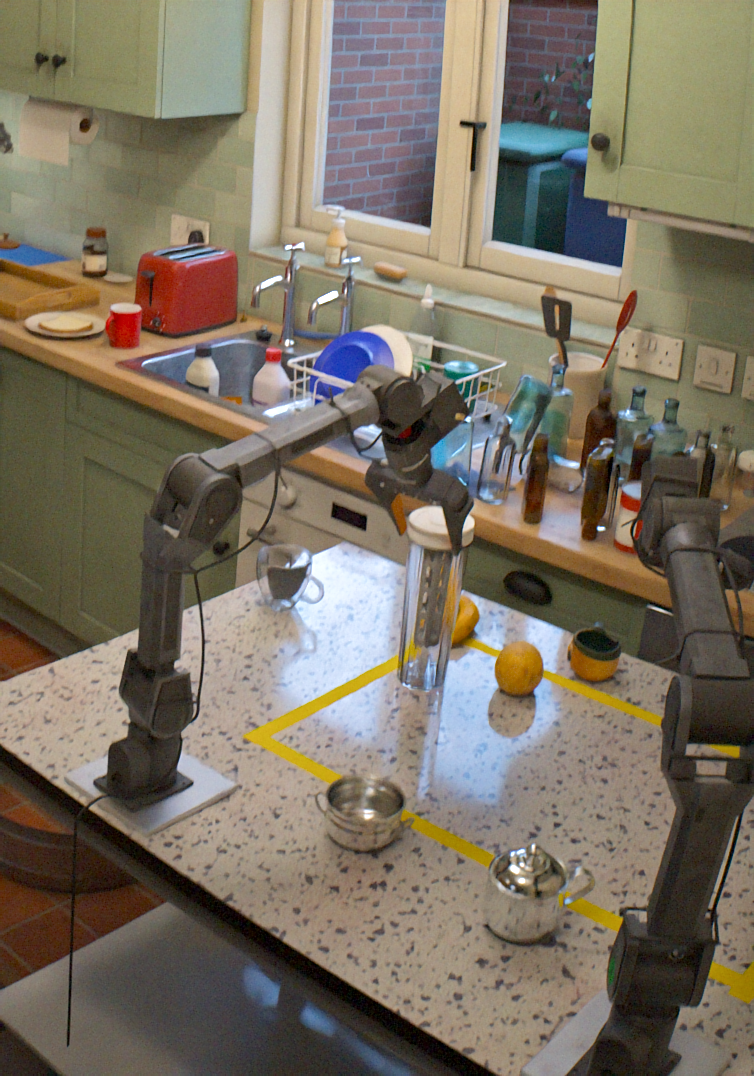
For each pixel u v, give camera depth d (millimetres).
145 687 1515
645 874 1334
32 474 3313
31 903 2365
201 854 1408
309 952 1235
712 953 977
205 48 3341
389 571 2164
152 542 1483
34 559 3332
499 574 2246
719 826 954
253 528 2621
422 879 1354
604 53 2319
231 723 1695
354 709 1730
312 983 1239
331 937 1259
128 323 3150
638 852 1377
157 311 3272
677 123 2222
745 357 2434
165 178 3713
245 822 1471
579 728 1659
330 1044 1737
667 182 2235
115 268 3900
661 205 2246
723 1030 1071
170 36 3258
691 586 1129
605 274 2825
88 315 3368
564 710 1708
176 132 3668
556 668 1825
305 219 3506
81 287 3497
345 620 1992
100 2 3406
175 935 1999
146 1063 1699
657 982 991
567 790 1515
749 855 1349
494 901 1238
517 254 3003
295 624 1979
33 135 3753
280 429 1548
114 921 2320
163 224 3730
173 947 1968
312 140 3472
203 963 1929
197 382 2977
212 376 2971
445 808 1491
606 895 1303
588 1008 1115
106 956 1942
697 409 2518
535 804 1490
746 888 1289
